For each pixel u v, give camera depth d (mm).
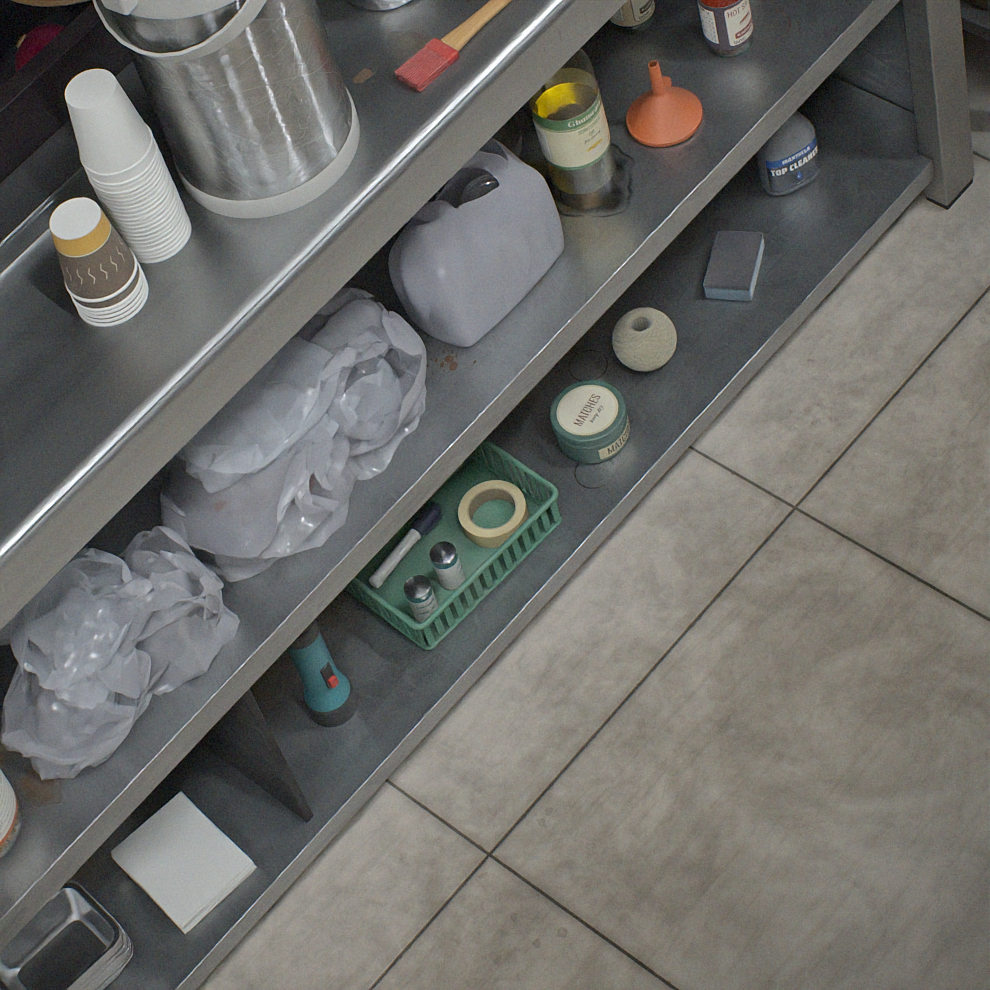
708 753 3297
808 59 3296
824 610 3378
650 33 3384
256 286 2632
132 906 3243
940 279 3641
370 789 3286
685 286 3607
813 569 3417
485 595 3379
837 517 3455
